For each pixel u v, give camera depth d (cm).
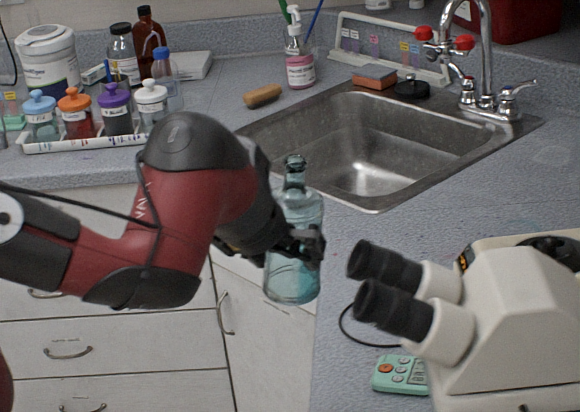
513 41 230.8
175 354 249.4
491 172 202.4
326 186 204.9
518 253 90.8
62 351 251.4
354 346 158.8
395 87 239.4
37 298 241.5
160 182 104.3
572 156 204.1
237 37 273.8
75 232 99.6
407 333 84.4
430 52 208.0
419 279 89.9
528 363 85.6
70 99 234.1
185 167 103.9
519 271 88.3
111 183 226.6
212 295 241.0
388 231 187.5
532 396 86.9
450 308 85.3
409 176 242.0
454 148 228.6
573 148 207.0
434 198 196.1
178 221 102.9
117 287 100.5
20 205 98.6
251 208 114.2
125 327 246.8
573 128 214.8
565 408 87.4
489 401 87.1
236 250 122.8
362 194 241.9
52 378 255.8
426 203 194.8
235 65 270.5
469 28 241.6
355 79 247.1
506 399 87.0
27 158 234.8
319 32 271.5
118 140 233.2
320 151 246.6
